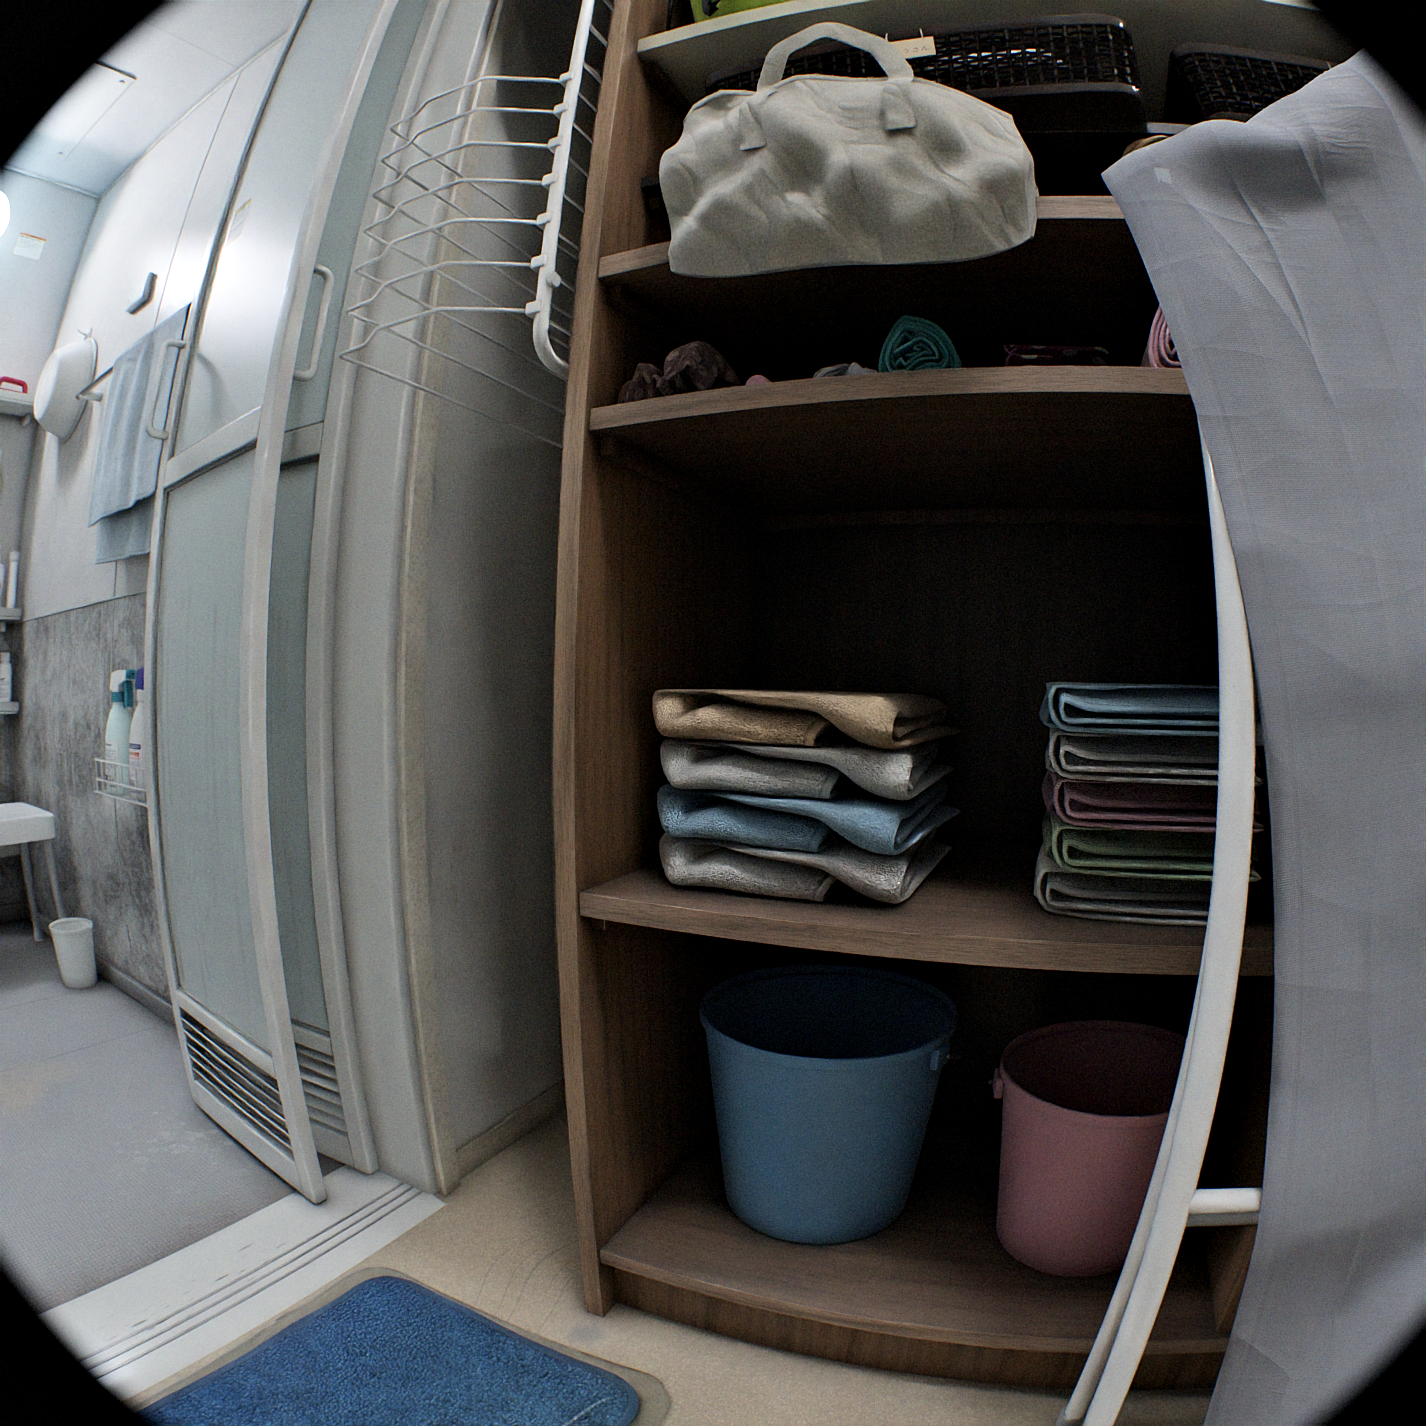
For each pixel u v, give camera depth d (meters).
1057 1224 0.583
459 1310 0.624
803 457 0.705
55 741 1.373
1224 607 0.340
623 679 0.701
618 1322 0.652
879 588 0.930
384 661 0.813
